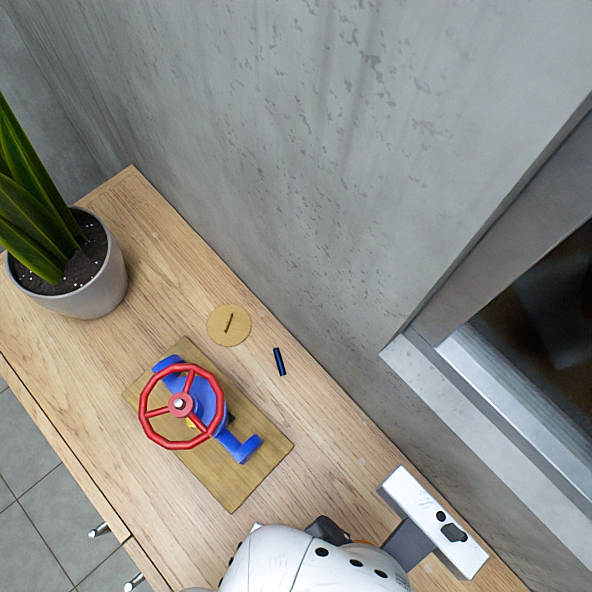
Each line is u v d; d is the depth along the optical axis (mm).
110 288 727
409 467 731
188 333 796
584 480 460
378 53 238
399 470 398
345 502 713
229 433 634
